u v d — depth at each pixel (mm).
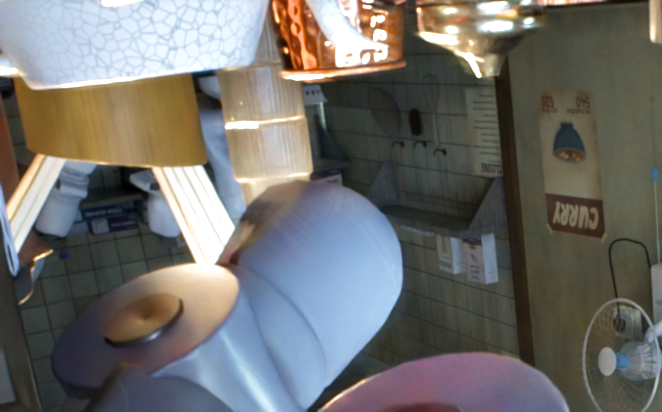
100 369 103
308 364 113
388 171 4468
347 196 121
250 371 107
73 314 4558
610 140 3306
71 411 103
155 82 635
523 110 3639
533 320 3904
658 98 3087
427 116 4164
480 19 668
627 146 3248
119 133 629
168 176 688
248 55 516
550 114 3515
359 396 70
